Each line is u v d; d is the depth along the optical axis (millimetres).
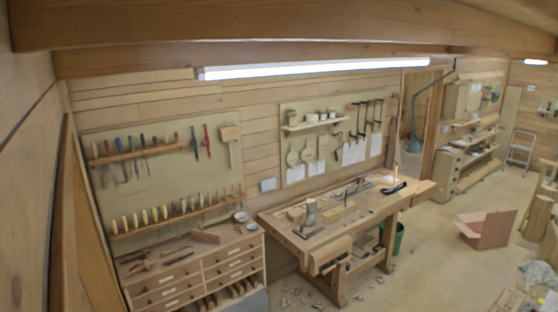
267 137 2437
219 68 1225
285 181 2666
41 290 205
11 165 215
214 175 2222
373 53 1749
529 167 5437
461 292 2725
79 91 1582
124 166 1768
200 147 2094
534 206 3278
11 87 263
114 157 1703
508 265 3017
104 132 1701
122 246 1949
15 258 169
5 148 208
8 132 225
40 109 438
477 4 803
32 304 173
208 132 2098
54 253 266
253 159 2416
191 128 1966
